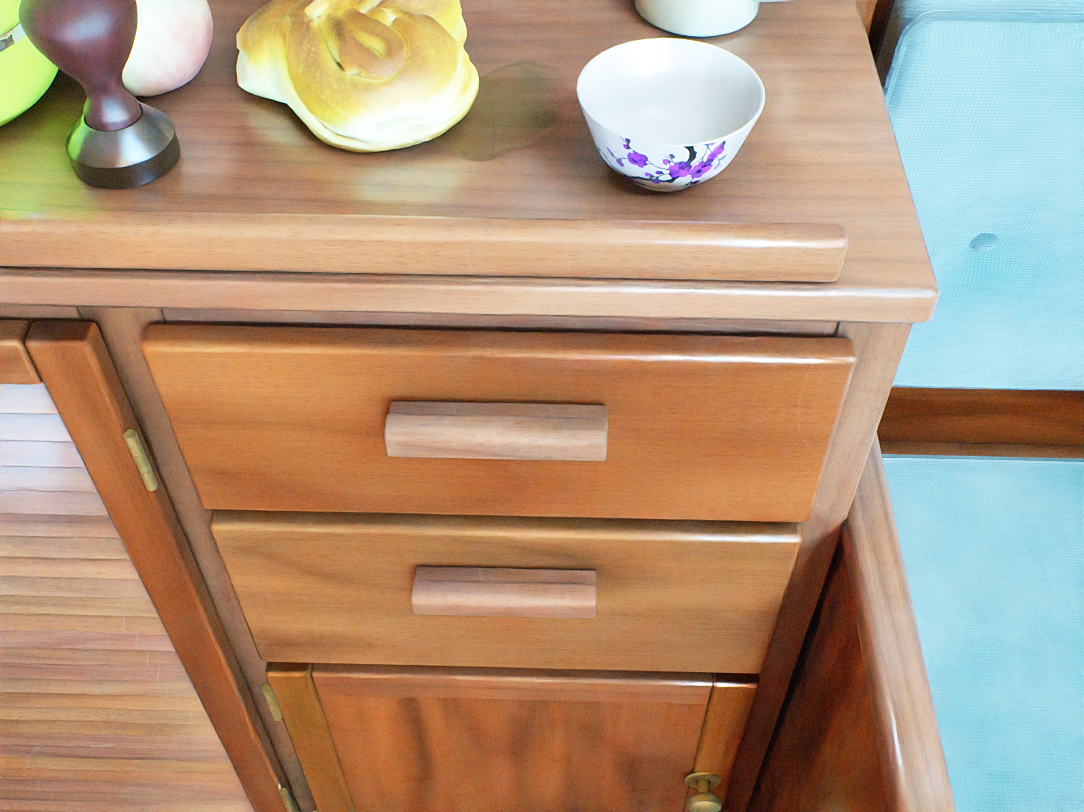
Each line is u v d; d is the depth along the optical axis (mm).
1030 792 867
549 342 621
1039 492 1047
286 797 1081
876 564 730
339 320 631
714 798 1008
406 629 843
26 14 558
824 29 731
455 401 648
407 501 722
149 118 624
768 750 1038
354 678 903
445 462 691
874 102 679
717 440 668
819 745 836
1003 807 859
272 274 581
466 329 634
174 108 674
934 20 752
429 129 640
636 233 556
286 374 635
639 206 616
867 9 807
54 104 676
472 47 717
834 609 799
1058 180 855
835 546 784
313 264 572
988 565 996
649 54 634
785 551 753
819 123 665
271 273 581
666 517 728
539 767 1033
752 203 618
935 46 761
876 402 670
